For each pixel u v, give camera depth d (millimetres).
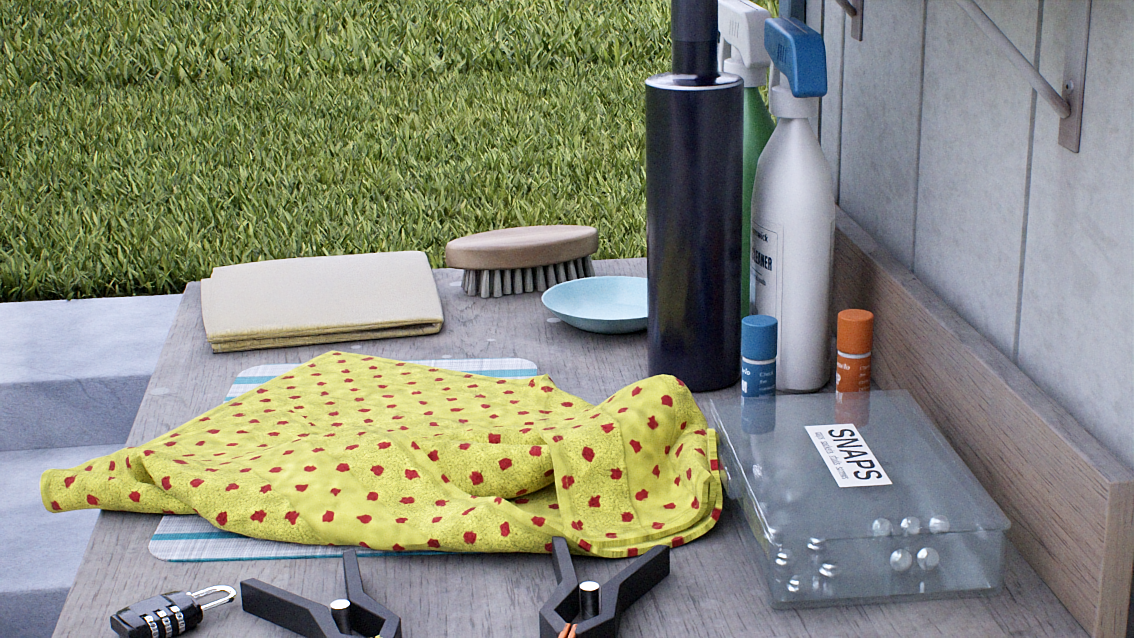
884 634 823
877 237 1267
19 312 3113
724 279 1130
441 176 4048
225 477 953
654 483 954
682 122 1088
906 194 1188
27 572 2351
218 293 1339
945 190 1103
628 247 3397
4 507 2570
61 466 2722
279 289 1344
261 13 6604
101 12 6979
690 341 1139
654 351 1159
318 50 5760
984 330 1044
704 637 823
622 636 825
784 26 1111
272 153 4289
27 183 4011
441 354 1241
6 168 4200
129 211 3729
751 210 1154
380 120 4763
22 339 2960
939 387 1024
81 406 2782
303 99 5013
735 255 1133
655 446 963
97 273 3285
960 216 1076
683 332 1137
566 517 926
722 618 841
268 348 1261
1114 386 856
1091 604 811
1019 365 988
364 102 4911
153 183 4019
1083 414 898
